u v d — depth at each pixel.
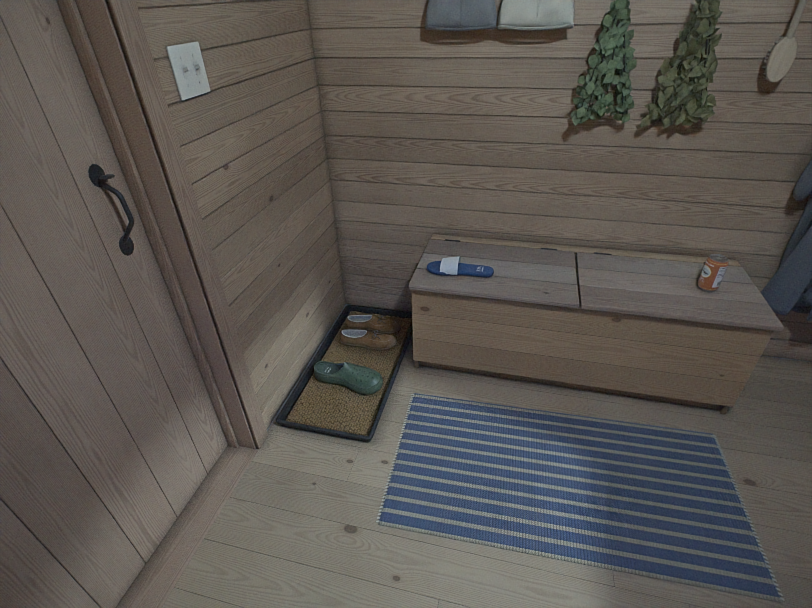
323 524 1.408
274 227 1.596
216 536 1.386
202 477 1.525
